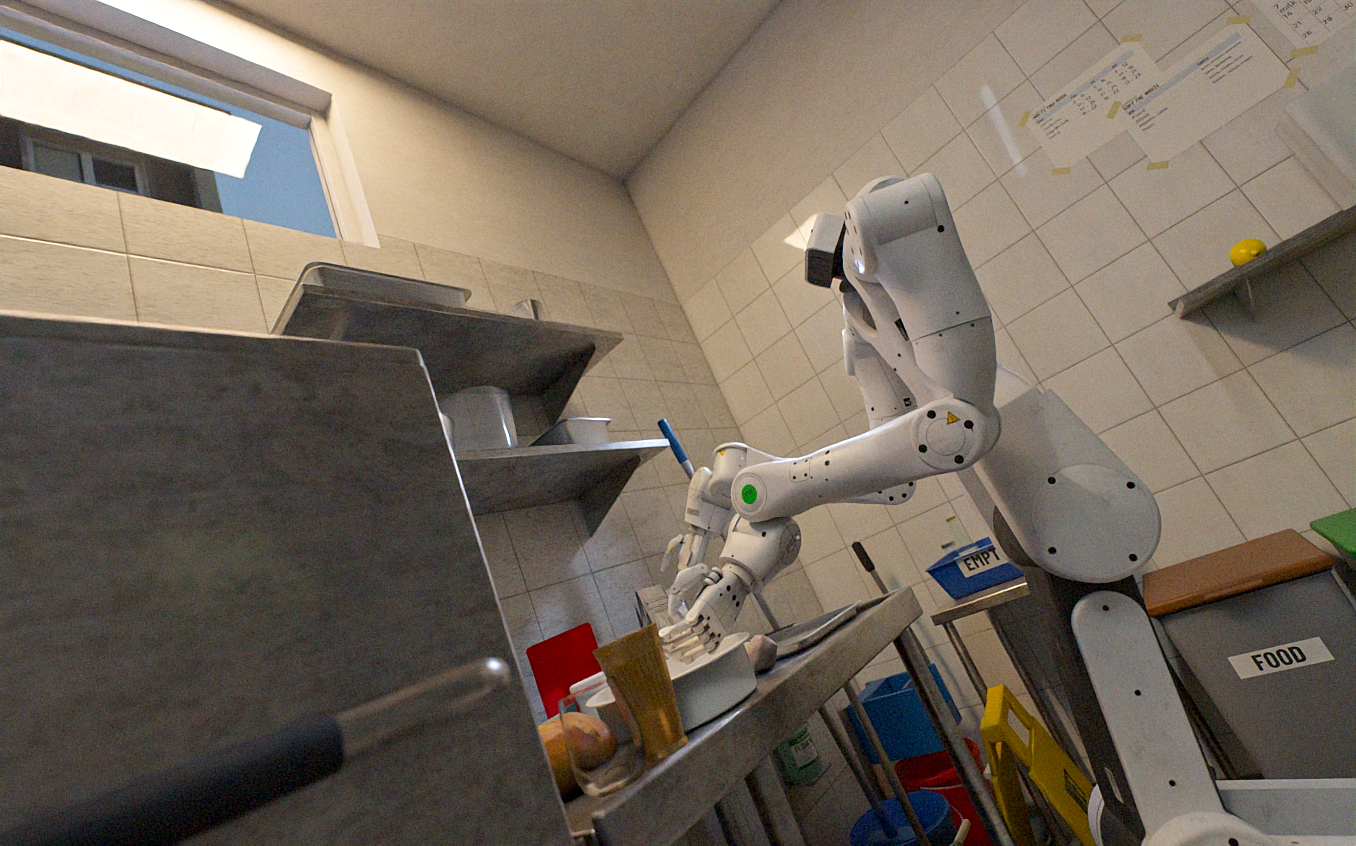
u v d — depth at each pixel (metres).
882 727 1.709
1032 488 0.756
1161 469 1.588
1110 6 1.628
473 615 0.473
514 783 0.434
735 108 2.378
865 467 0.776
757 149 2.321
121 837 0.238
